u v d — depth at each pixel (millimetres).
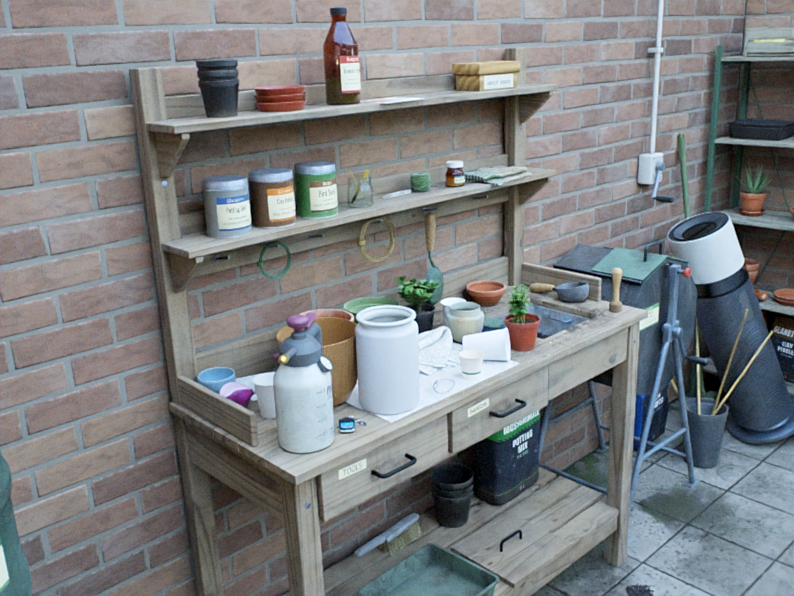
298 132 2066
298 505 1633
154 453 1962
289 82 2019
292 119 1828
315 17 2034
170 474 2001
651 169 3193
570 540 2472
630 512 2987
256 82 1953
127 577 1975
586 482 2935
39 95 1617
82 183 1712
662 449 3164
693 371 3859
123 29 1710
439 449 1891
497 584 2286
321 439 1669
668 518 2939
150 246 1847
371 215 2050
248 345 2044
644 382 2789
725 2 3467
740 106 3721
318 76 2076
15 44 1568
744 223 3517
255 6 1912
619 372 2495
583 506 2648
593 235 3112
